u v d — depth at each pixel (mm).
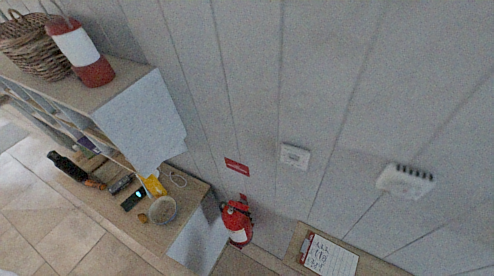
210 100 658
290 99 497
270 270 1663
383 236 714
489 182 400
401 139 427
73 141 2537
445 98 338
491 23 258
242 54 475
